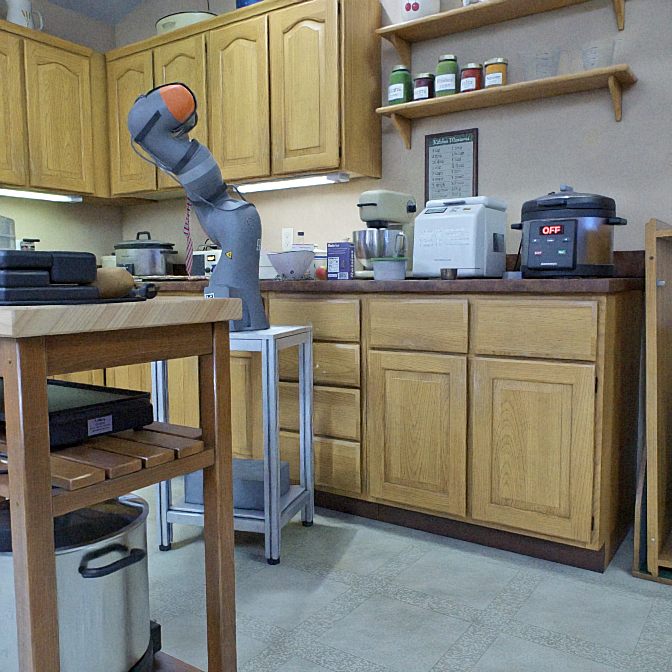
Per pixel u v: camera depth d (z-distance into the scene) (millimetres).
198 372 2848
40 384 903
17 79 3099
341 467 2443
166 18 3256
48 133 3241
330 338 2431
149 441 1173
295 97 2795
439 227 2337
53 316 893
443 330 2163
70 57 3321
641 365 2402
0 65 3031
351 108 2728
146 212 3878
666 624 1727
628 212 2387
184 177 2097
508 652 1604
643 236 2365
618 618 1760
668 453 2123
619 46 2362
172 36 3197
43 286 952
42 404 907
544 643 1642
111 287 1068
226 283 2177
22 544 905
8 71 3065
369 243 2492
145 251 3402
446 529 2321
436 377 2200
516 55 2573
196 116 2413
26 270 933
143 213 3893
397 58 2868
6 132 3073
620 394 2123
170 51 3199
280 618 1774
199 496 2239
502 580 1986
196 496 2242
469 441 2164
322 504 2629
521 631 1699
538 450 2014
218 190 2175
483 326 2083
